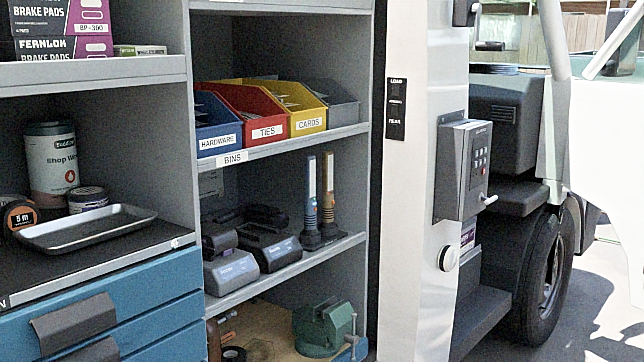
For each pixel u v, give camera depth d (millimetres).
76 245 1015
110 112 1253
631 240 2452
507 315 2777
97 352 970
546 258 2743
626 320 3302
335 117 1511
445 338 1876
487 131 1609
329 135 1461
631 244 2454
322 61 1649
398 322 1716
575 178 2627
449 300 1831
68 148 1273
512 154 2638
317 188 1758
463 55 1653
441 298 1775
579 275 3900
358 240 1650
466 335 2271
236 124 1224
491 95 2633
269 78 1719
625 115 2396
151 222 1146
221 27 1807
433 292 1720
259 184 1910
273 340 1734
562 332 3169
